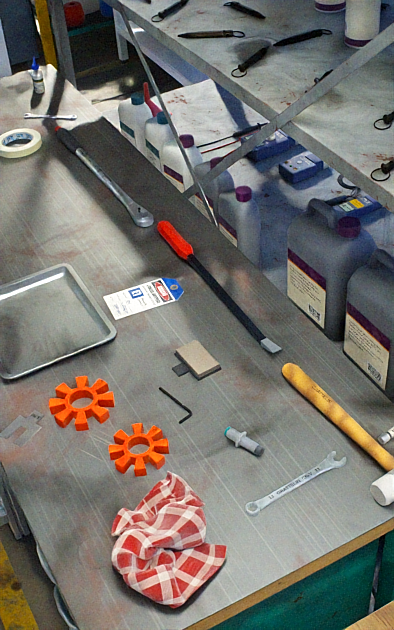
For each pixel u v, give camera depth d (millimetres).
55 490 1254
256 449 1273
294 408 1350
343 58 1550
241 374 1417
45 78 2377
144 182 1904
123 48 4416
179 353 1446
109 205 1841
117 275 1647
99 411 1346
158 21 1743
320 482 1235
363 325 1571
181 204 1825
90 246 1727
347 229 1593
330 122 1362
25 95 2300
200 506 1170
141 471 1256
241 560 1142
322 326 1733
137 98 2174
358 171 1245
